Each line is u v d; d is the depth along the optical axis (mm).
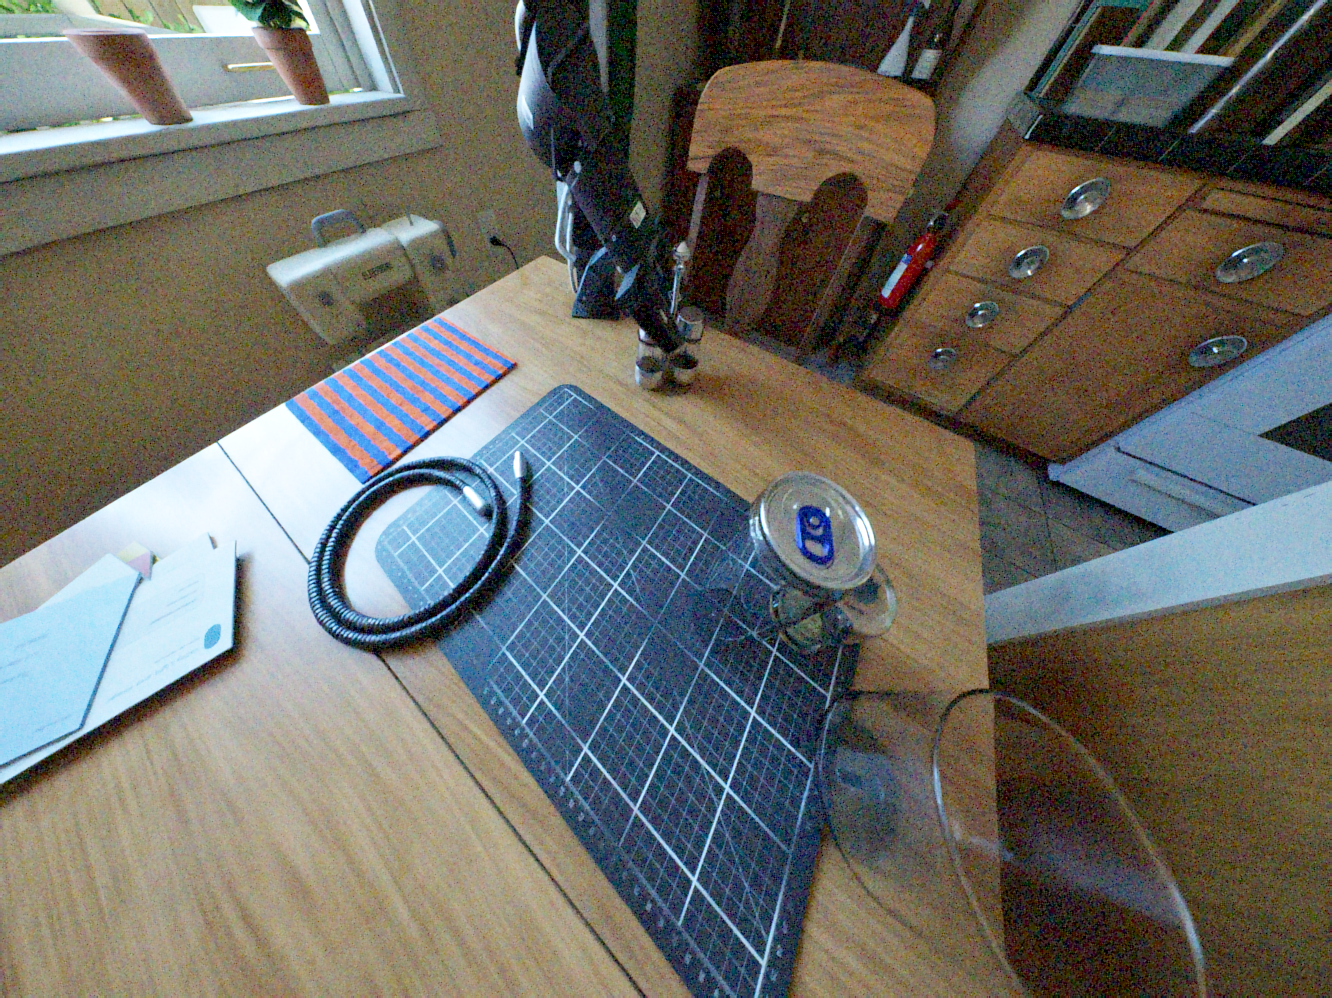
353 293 637
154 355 556
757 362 467
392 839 191
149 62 444
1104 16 944
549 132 251
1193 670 424
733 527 313
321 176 642
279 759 208
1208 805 370
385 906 177
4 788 193
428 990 162
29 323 452
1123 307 976
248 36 555
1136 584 507
